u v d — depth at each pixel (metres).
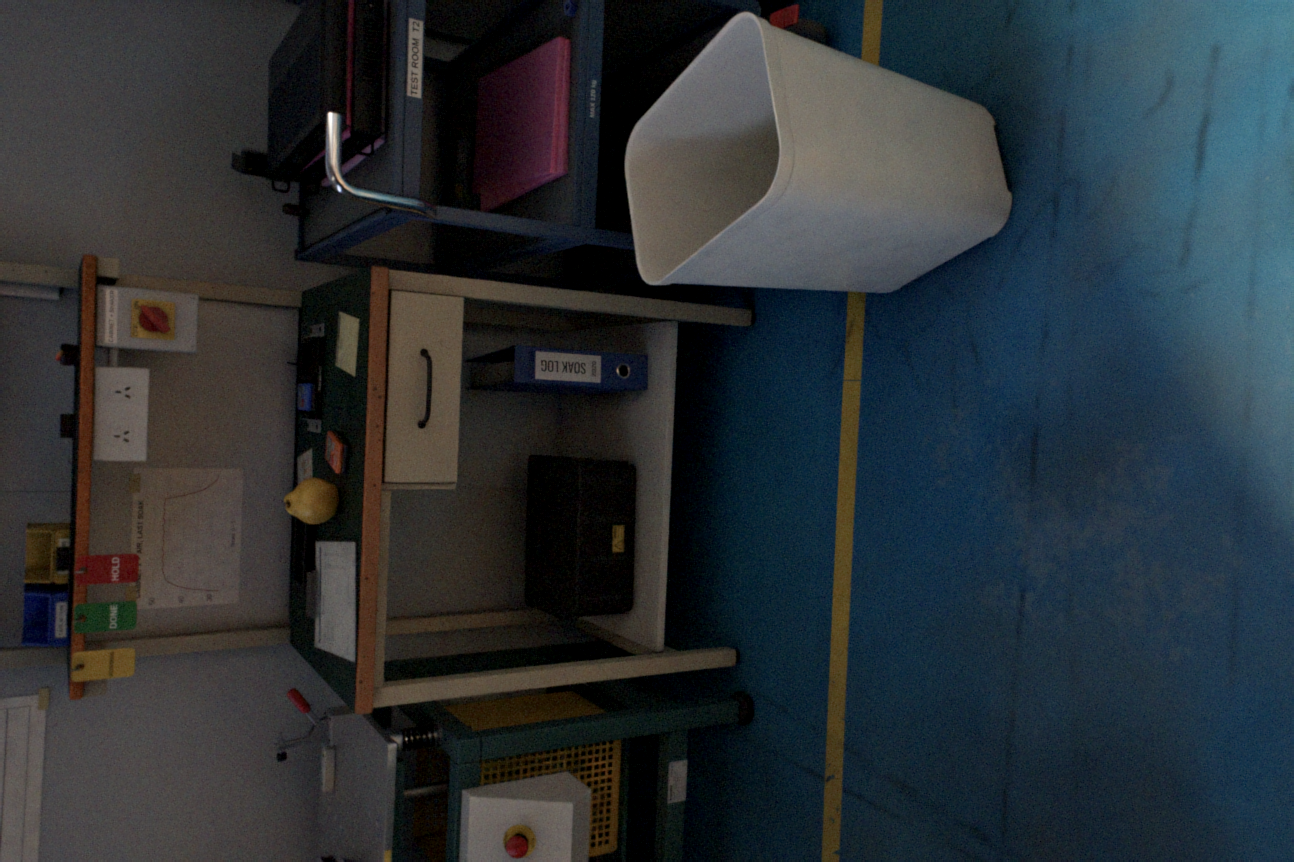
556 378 2.091
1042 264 1.564
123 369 1.814
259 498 2.215
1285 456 1.261
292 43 1.789
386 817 1.828
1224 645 1.319
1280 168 1.276
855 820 1.895
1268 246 1.285
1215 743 1.328
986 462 1.646
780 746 2.088
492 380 2.175
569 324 2.552
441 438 1.820
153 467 2.107
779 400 2.114
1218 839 1.325
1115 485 1.451
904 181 1.468
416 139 1.608
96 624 1.782
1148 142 1.423
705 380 2.354
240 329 2.179
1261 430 1.285
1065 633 1.516
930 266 1.718
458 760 1.841
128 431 1.826
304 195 2.206
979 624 1.653
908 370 1.799
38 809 2.078
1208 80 1.356
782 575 2.093
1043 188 1.567
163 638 2.112
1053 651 1.533
